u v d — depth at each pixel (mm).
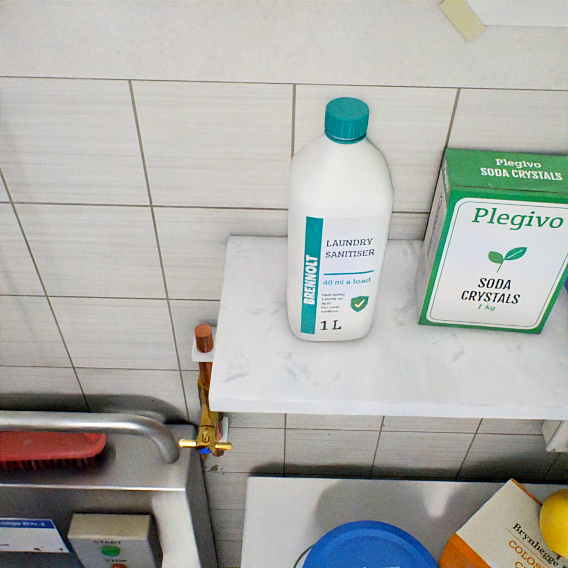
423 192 682
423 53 570
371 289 573
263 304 655
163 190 686
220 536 1339
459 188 519
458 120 618
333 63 578
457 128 625
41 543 1067
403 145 640
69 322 847
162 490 925
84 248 749
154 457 958
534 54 569
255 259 700
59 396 973
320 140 509
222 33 560
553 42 561
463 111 611
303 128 628
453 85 592
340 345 619
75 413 858
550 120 616
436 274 587
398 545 814
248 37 562
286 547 957
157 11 547
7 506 971
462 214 534
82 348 887
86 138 640
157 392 961
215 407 585
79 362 910
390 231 722
